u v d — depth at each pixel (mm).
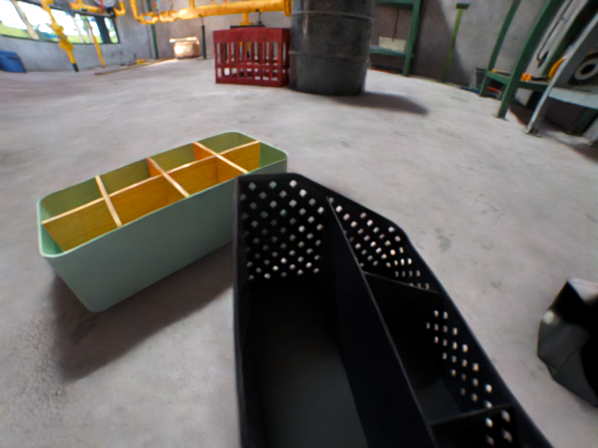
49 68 2620
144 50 3563
